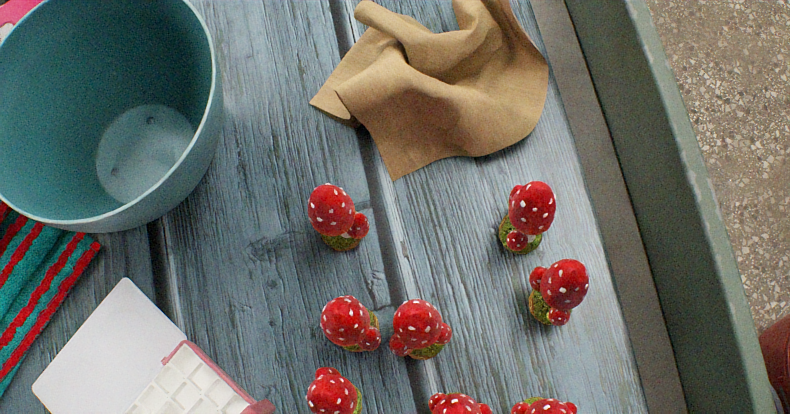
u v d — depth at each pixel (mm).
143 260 568
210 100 468
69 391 539
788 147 1465
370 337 493
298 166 583
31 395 541
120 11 537
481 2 566
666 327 535
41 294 554
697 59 1529
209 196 580
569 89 591
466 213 566
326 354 542
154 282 562
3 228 554
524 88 589
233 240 569
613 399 522
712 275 433
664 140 469
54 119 559
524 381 529
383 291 553
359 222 517
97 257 570
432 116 549
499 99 587
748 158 1462
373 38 609
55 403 536
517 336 539
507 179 572
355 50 605
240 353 544
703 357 472
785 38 1536
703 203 437
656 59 465
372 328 499
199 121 580
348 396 459
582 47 602
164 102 597
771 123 1481
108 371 541
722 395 448
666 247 508
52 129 557
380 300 551
